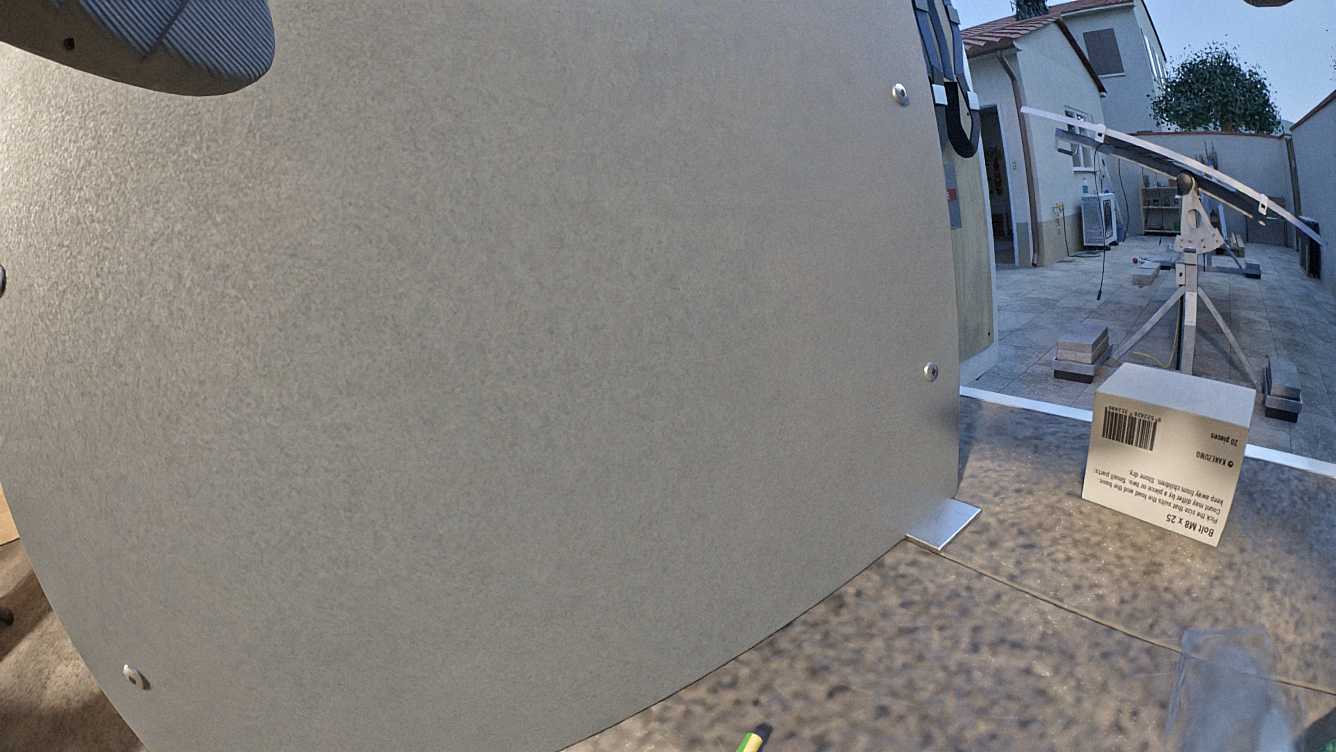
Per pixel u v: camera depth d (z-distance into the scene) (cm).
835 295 17.1
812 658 16.4
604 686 14.3
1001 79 480.9
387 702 10.9
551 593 13.1
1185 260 151.9
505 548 12.3
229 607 8.6
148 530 7.4
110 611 6.3
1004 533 20.0
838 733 13.0
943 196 20.1
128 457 7.1
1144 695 9.0
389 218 10.1
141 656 6.7
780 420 16.5
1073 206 561.8
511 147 11.2
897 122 18.0
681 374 14.3
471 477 11.7
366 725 10.5
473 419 11.6
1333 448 64.2
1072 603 14.5
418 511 11.1
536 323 12.1
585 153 12.2
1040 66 489.6
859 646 16.4
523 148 11.4
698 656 16.1
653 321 13.7
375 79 9.4
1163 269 387.2
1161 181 590.2
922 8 80.7
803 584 18.3
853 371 18.0
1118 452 17.8
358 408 10.2
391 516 10.8
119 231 6.6
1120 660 11.0
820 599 19.0
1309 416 91.3
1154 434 15.9
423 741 11.4
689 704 15.5
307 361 9.5
